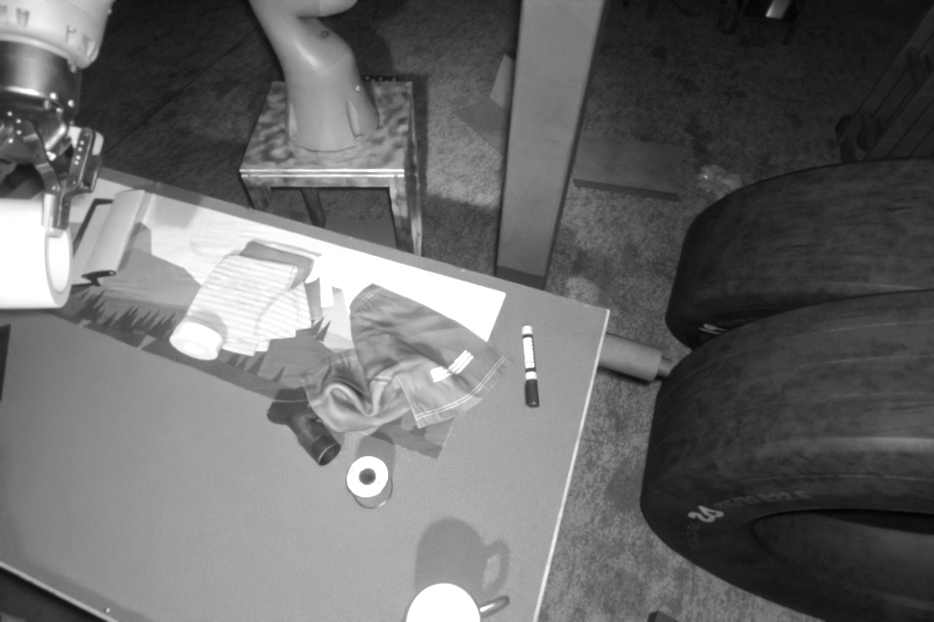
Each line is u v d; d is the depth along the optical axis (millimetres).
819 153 2427
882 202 905
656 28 3110
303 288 873
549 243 938
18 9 445
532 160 806
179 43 2947
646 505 1101
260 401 767
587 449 1572
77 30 476
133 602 611
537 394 762
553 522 672
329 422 717
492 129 2494
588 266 1998
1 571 1211
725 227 1165
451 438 737
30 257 469
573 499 1484
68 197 490
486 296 885
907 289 841
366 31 3044
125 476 699
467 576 634
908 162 902
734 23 3020
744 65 2878
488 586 628
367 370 758
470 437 739
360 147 1272
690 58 2912
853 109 2645
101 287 887
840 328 796
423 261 930
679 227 2128
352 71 1188
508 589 626
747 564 1157
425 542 656
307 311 852
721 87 2743
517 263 1010
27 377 784
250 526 664
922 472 653
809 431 734
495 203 2197
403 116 1348
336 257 932
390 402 754
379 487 643
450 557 646
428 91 2683
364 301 864
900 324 747
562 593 1343
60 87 477
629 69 2833
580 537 1424
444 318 855
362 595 620
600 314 867
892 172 912
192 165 2320
